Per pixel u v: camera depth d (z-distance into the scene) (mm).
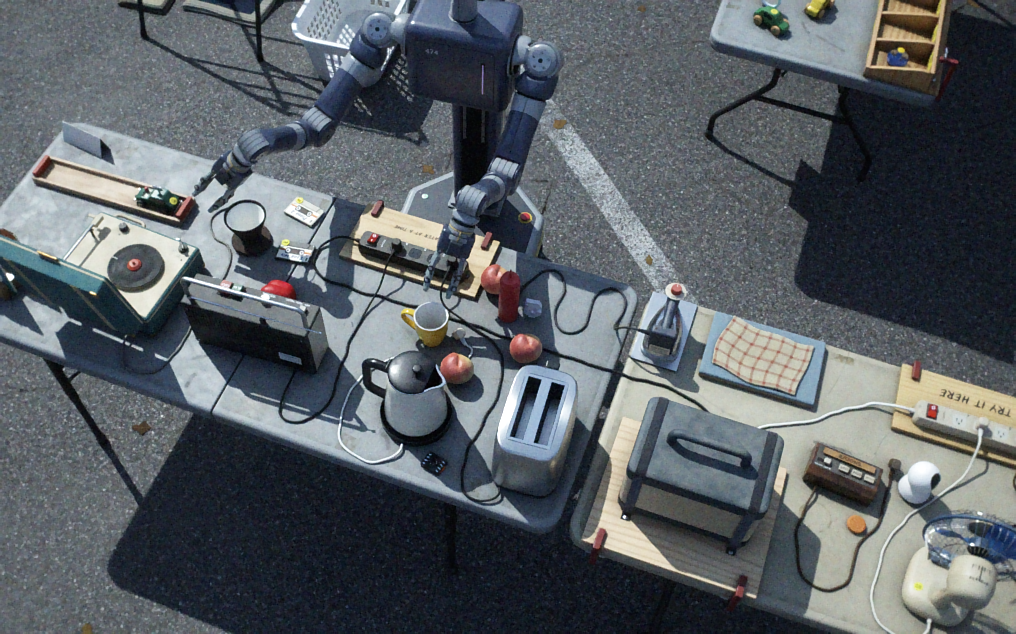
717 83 4351
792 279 3794
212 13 4529
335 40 4449
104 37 4453
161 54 4395
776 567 2420
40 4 4573
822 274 3809
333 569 3159
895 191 4040
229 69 4348
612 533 2446
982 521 2193
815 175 4077
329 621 3069
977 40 4548
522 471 2407
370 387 2580
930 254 3871
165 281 2729
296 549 3191
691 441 2294
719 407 2655
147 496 3277
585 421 2627
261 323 2541
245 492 3293
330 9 4388
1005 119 4277
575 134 4172
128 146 3115
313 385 2670
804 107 4284
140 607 3077
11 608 3062
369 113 4217
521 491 2492
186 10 4554
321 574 3149
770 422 2634
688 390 2681
